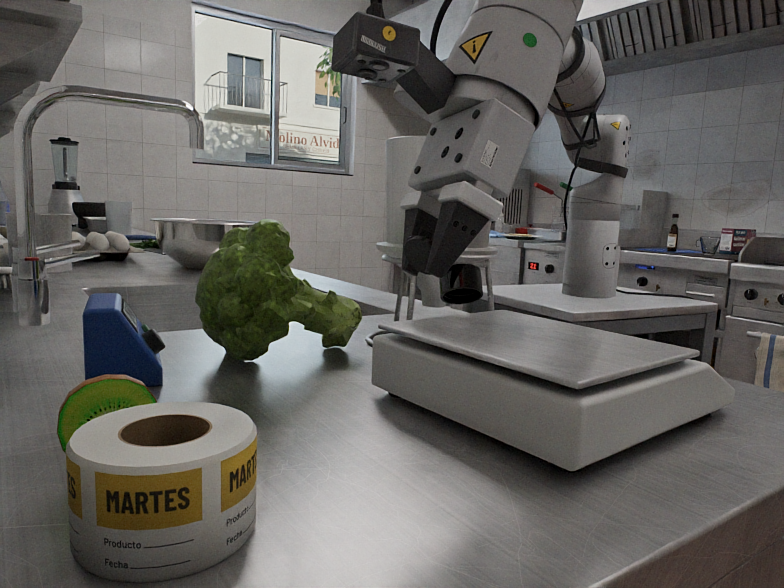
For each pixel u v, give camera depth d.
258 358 0.603
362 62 0.343
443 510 0.312
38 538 0.270
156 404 0.306
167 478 0.236
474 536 0.288
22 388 0.477
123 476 0.233
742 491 0.350
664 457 0.395
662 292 2.685
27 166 0.765
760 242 2.546
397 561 0.265
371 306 0.976
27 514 0.289
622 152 1.016
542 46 0.363
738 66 3.086
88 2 3.250
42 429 0.395
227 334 0.562
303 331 0.743
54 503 0.301
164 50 3.511
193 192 3.733
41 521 0.284
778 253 2.667
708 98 3.224
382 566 0.261
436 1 3.538
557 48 0.374
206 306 0.562
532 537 0.290
